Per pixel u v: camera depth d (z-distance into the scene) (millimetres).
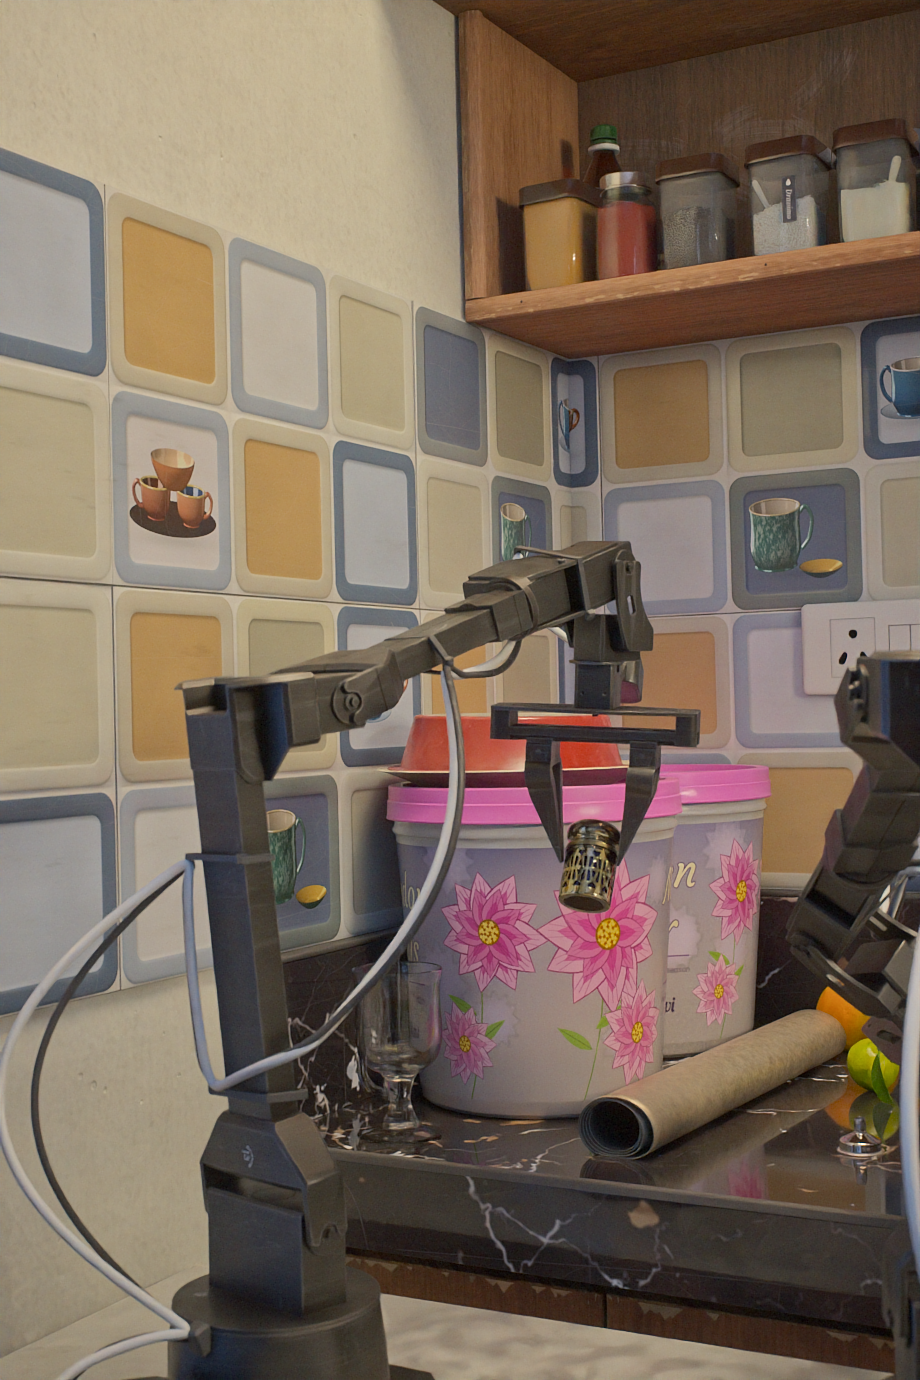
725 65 1942
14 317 1233
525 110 1909
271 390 1507
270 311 1510
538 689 1940
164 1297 1280
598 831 1270
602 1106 1384
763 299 1754
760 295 1737
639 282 1718
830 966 1122
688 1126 1387
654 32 1887
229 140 1474
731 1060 1497
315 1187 994
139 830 1335
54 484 1263
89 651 1292
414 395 1722
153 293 1370
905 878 1117
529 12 1824
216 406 1437
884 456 1852
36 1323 1229
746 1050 1533
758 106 1923
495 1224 1320
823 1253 1197
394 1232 1364
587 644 1260
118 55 1350
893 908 1148
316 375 1570
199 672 1406
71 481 1279
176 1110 1372
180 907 1376
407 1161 1360
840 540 1876
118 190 1337
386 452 1670
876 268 1640
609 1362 1132
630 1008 1496
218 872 1022
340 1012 992
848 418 1871
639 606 1258
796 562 1899
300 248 1562
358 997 993
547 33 1882
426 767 1535
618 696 1288
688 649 1959
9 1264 1208
